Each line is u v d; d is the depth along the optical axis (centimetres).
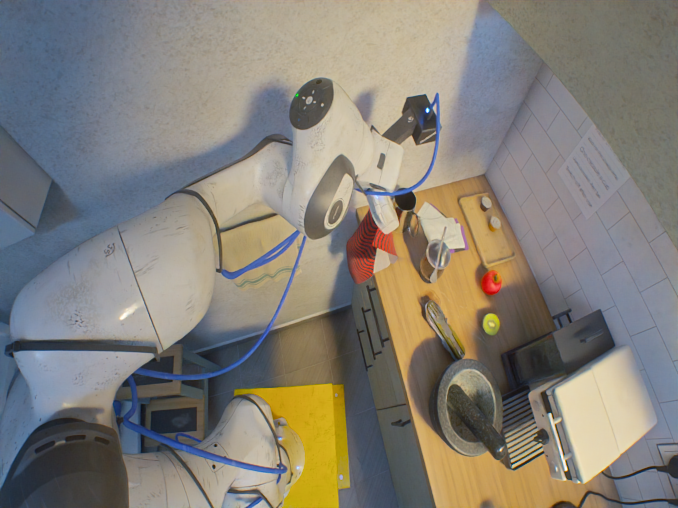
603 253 56.6
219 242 29.1
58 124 39.0
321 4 42.3
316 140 31.8
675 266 39.6
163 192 61.2
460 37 53.6
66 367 14.9
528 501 56.8
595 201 56.7
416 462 76.3
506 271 83.5
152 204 62.6
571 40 31.4
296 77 51.7
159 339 21.0
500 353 72.9
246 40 43.0
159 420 120.0
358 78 55.9
